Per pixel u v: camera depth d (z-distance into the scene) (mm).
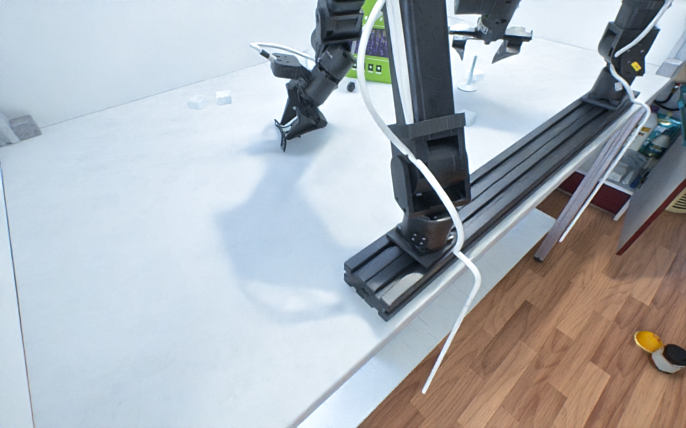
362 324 395
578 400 1097
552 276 1450
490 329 1280
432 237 391
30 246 495
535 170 540
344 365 361
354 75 916
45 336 392
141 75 828
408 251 417
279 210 541
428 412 1080
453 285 1161
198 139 705
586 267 1481
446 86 338
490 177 529
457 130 345
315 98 627
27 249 491
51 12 668
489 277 1183
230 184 592
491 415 1071
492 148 659
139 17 764
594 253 1536
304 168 623
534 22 1134
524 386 1131
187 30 841
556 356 1202
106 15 725
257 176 608
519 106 784
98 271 459
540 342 1240
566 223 1318
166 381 353
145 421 326
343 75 614
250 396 340
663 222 1670
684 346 1219
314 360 366
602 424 1047
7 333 368
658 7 564
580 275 1451
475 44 1107
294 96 678
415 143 335
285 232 505
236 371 359
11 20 638
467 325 1294
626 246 1283
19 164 650
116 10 731
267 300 421
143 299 425
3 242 481
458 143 348
